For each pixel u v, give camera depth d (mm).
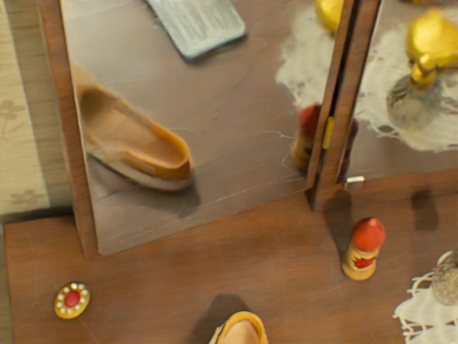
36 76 1033
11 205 1243
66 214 1284
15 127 1103
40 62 1014
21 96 1057
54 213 1277
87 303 1190
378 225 1132
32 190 1221
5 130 1105
